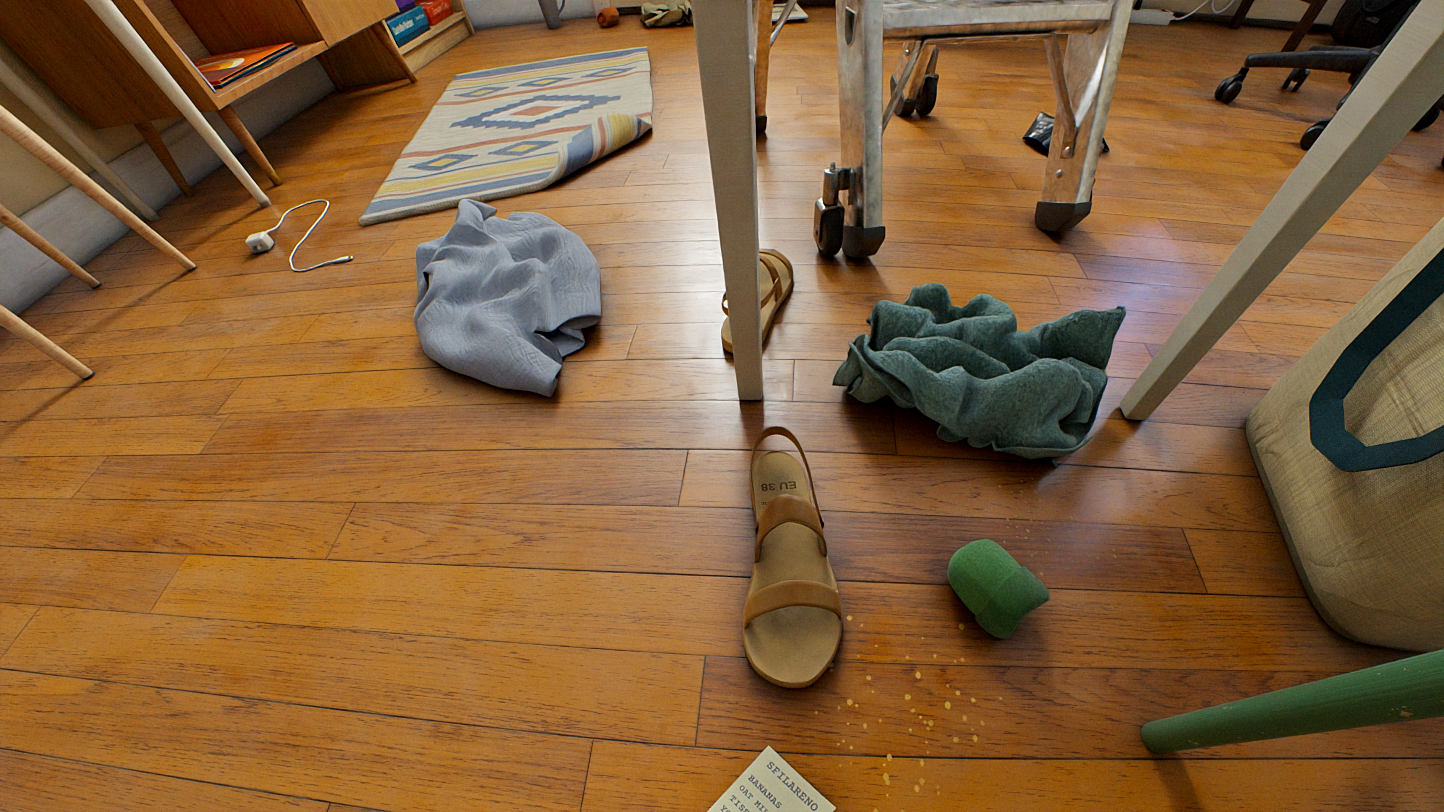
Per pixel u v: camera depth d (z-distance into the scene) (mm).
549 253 676
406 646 447
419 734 406
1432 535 328
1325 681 244
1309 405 419
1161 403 571
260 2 1012
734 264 424
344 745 402
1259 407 525
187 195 1065
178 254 835
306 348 697
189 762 396
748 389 566
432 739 404
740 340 502
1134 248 752
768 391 592
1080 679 410
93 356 735
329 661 442
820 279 710
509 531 507
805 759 390
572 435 570
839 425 561
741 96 307
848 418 566
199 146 1117
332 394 637
